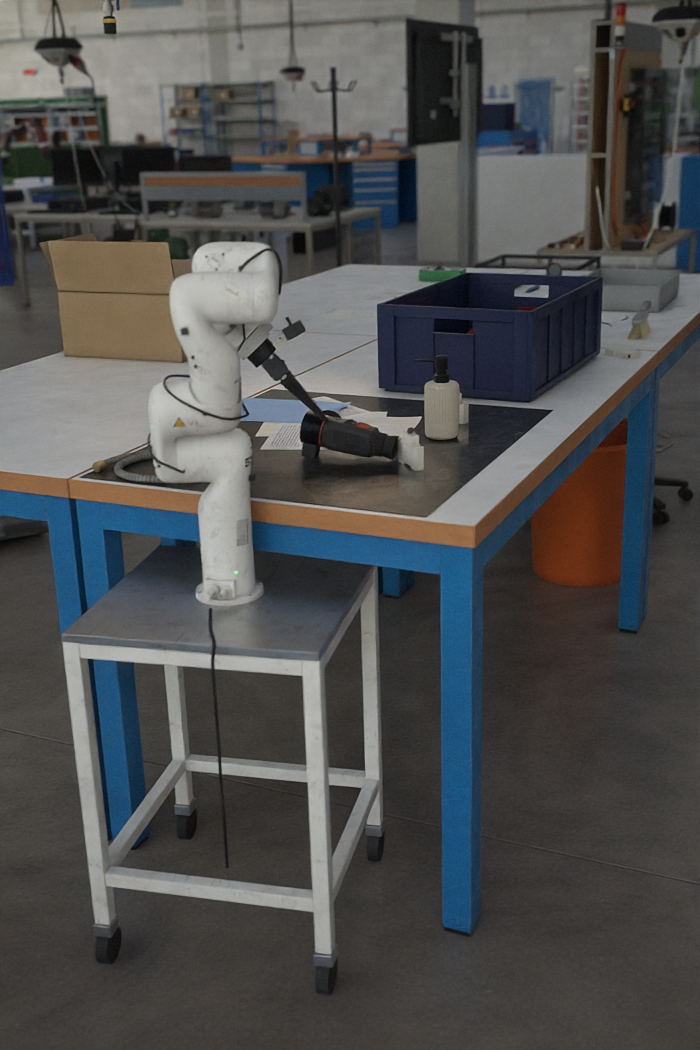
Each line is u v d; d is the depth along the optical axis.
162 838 2.719
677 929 2.372
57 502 2.454
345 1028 2.144
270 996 2.227
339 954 2.331
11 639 3.769
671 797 2.818
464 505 2.187
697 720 3.159
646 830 2.694
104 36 25.694
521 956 2.311
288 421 2.784
